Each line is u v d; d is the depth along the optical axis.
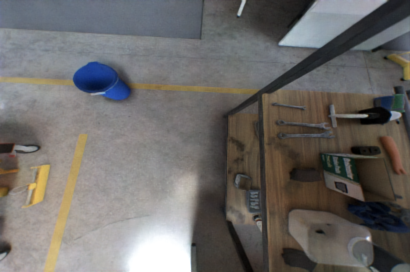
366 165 0.276
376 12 0.134
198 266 0.651
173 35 0.907
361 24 0.145
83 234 0.666
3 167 0.721
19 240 0.653
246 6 1.011
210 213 0.702
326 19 0.717
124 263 0.645
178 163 0.752
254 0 1.026
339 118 0.339
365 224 0.284
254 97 0.400
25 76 0.838
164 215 0.694
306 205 0.293
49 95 0.816
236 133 0.677
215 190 0.727
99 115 0.798
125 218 0.686
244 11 1.000
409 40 0.866
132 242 0.664
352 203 0.297
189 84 0.858
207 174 0.744
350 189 0.256
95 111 0.803
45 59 0.867
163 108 0.819
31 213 0.679
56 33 0.912
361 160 0.284
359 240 0.275
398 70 0.927
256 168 0.643
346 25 0.749
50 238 0.658
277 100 0.345
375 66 0.928
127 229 0.676
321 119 0.337
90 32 0.912
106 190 0.712
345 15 0.690
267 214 0.293
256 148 0.664
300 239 0.279
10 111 0.788
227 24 0.970
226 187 0.632
